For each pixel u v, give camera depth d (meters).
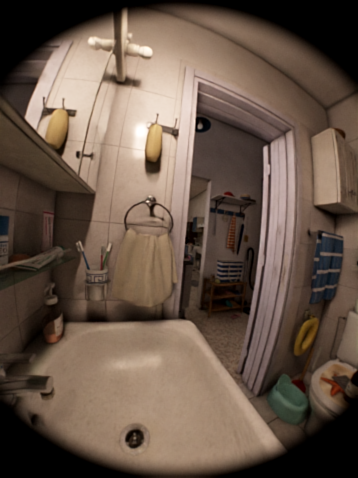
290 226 0.791
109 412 0.262
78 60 0.170
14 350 0.244
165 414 0.277
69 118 0.208
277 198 0.875
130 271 0.471
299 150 0.766
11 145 0.152
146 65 0.486
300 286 0.831
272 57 0.664
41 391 0.155
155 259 0.482
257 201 2.466
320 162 0.775
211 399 0.280
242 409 0.214
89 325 0.441
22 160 0.200
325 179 0.753
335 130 0.665
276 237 0.874
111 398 0.298
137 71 0.478
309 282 0.864
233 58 0.621
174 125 0.498
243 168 2.348
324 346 0.891
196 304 2.343
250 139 2.377
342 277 0.870
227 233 2.307
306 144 0.805
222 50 0.598
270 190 0.991
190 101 0.545
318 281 0.747
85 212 0.469
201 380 0.337
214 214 2.221
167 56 0.508
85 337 0.396
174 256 0.538
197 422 0.249
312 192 0.828
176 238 0.560
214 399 0.276
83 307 0.480
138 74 0.481
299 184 0.768
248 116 0.726
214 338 1.520
